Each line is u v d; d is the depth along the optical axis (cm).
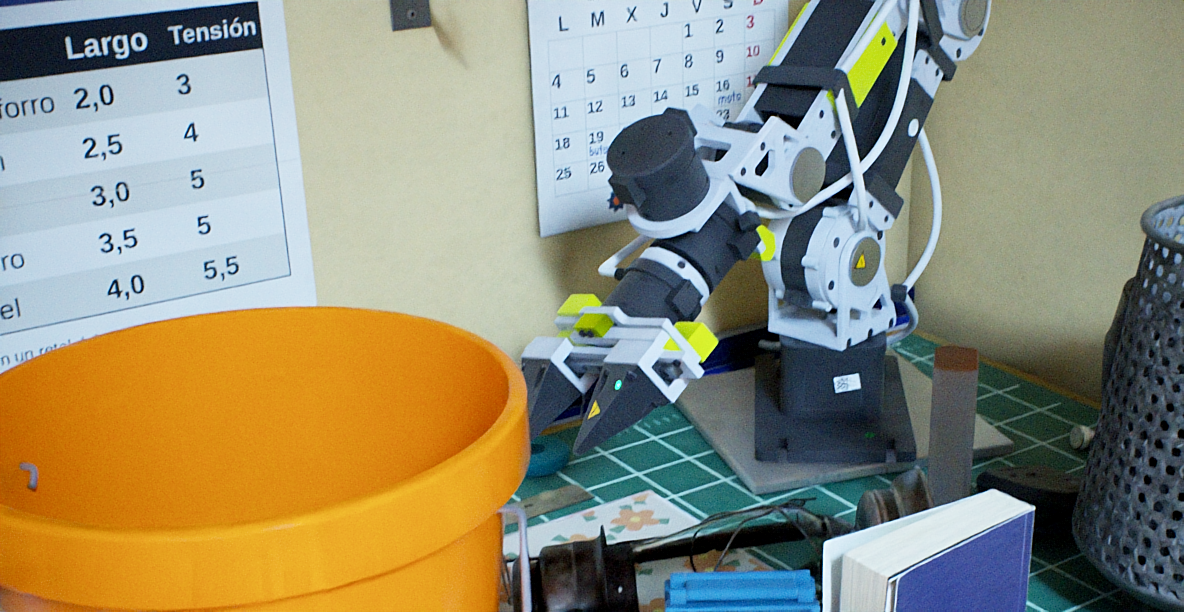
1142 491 98.0
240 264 120.4
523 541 71.4
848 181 122.5
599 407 107.9
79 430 80.4
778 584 79.9
